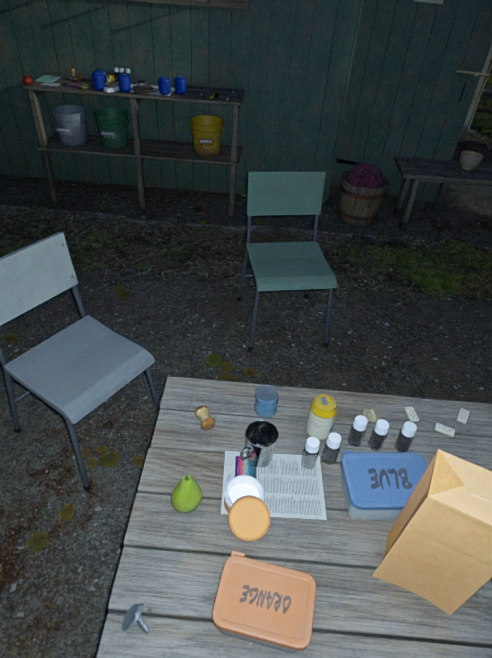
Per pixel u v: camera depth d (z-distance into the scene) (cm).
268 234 359.4
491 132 592.3
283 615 84.1
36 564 166.2
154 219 368.2
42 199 384.1
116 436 209.7
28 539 172.3
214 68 344.4
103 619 154.2
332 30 324.7
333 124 363.8
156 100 361.0
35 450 202.0
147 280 303.9
